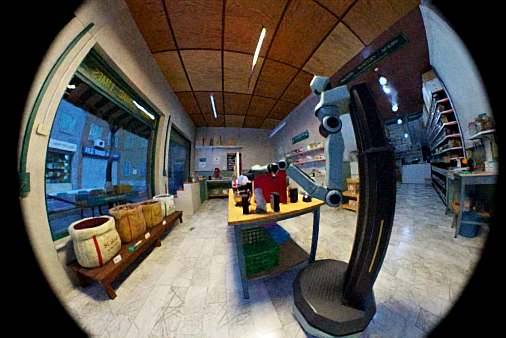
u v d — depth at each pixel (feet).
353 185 5.822
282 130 14.484
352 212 5.672
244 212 1.978
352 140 8.035
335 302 0.851
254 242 3.393
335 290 1.081
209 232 4.988
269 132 17.452
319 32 2.867
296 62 5.105
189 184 7.384
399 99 5.380
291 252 2.743
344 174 7.134
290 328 0.822
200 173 13.873
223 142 14.262
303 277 1.606
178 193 7.051
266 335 0.731
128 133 21.996
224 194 13.301
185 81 5.863
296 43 3.768
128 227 1.991
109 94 1.963
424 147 7.961
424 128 5.830
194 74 5.466
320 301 0.964
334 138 1.487
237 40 3.648
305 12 2.035
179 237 4.088
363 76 4.828
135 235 2.149
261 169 2.046
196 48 3.631
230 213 2.018
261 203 2.001
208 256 3.154
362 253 0.889
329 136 1.536
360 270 0.817
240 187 3.540
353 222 4.465
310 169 9.391
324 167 7.682
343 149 1.425
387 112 8.169
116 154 18.828
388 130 12.406
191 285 1.775
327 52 3.941
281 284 2.012
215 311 1.189
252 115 12.495
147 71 3.182
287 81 6.957
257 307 1.375
